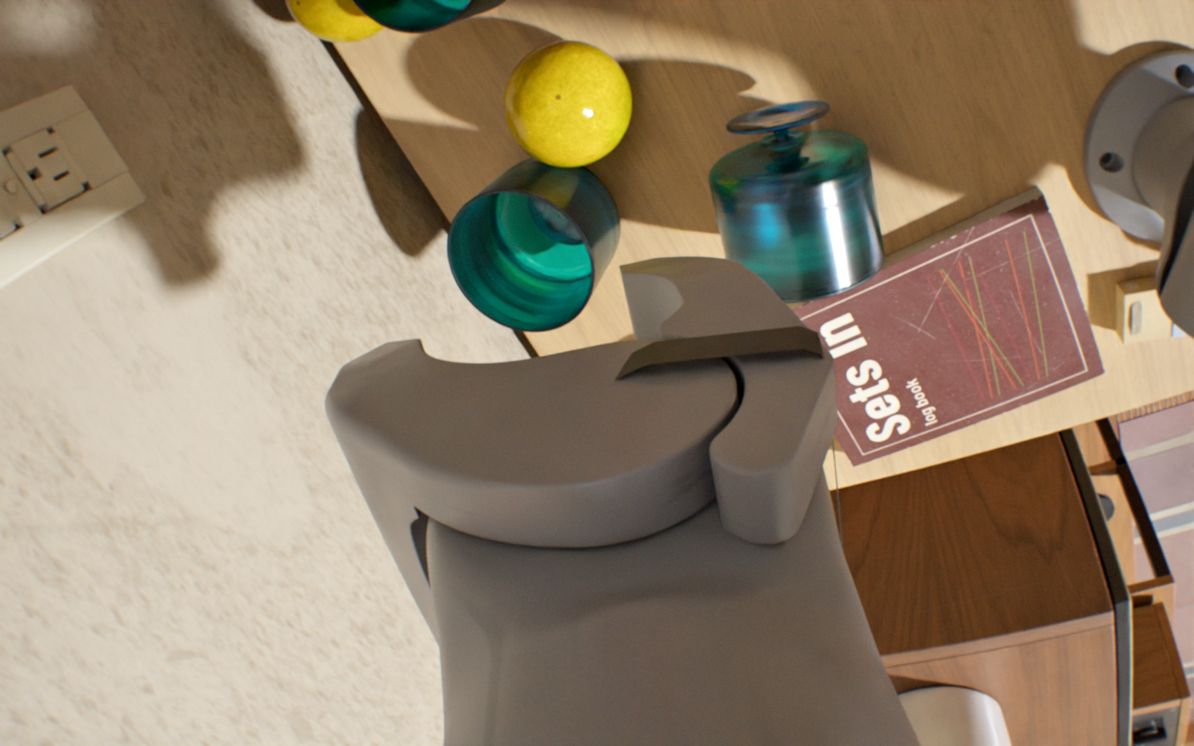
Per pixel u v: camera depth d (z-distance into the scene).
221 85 0.339
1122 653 0.480
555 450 0.093
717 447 0.085
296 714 0.277
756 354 0.106
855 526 0.665
